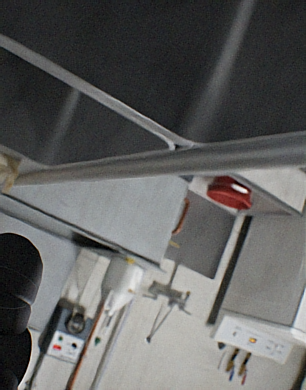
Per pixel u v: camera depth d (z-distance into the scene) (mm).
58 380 3025
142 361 3300
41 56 590
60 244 2934
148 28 657
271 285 3166
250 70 653
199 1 694
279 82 592
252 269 3366
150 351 3328
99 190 2511
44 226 2912
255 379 3756
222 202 3375
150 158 803
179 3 679
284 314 2980
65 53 604
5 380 89
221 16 710
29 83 1145
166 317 3386
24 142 1141
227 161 647
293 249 3146
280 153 566
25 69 1139
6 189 1202
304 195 3145
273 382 3845
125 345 3242
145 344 3311
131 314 3264
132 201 2596
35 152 1154
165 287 3383
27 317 99
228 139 629
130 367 3258
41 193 2370
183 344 3450
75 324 2945
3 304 94
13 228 2808
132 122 884
